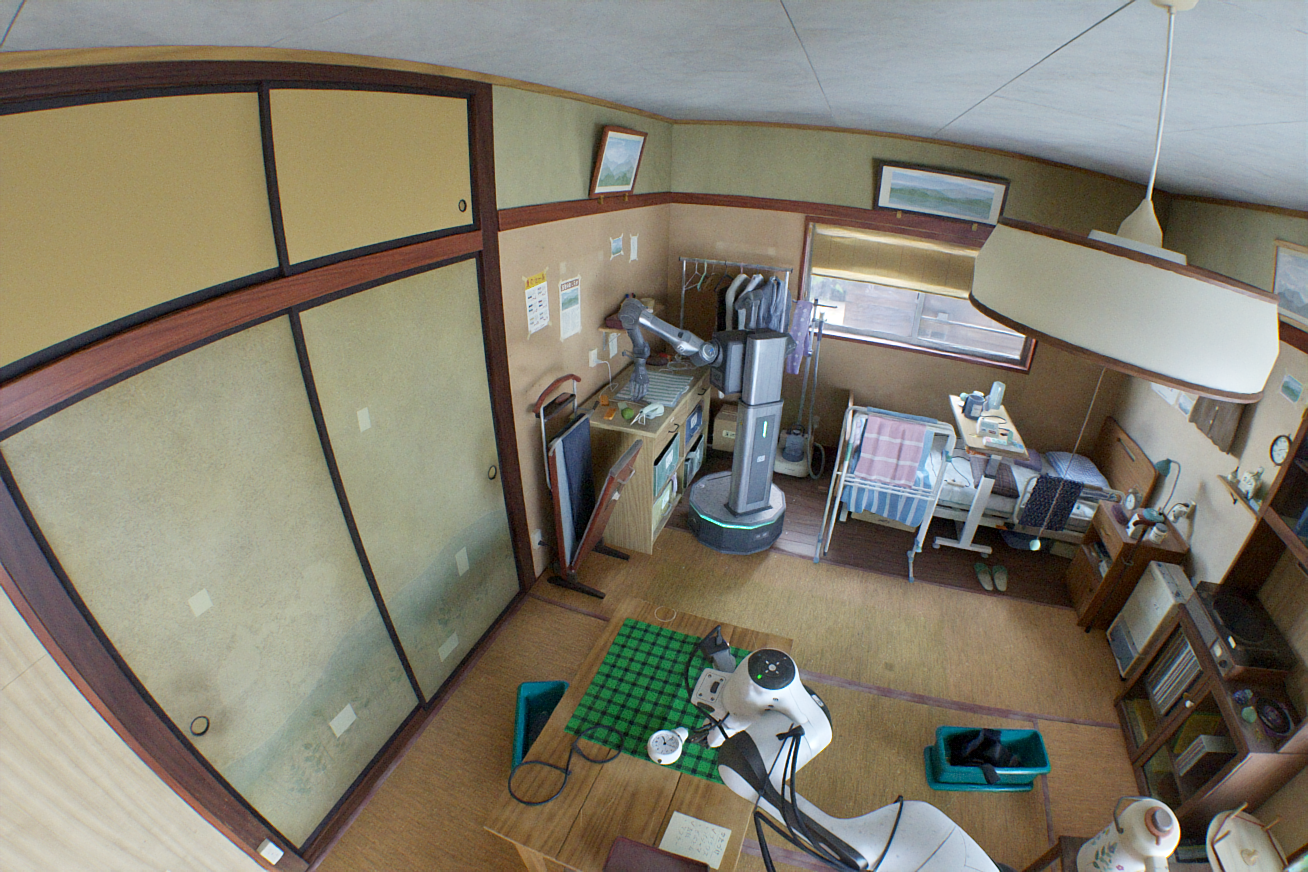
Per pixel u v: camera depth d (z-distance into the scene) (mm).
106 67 567
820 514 3472
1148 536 2226
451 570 2125
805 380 3743
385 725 1850
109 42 535
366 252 1413
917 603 2733
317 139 1138
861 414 2647
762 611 2700
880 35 1020
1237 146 962
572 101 2226
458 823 1637
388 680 1854
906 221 3214
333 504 1515
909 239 3286
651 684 1496
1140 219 531
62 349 683
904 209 3174
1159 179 2102
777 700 694
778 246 3608
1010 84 1207
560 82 1920
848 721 2100
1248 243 1758
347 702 1642
